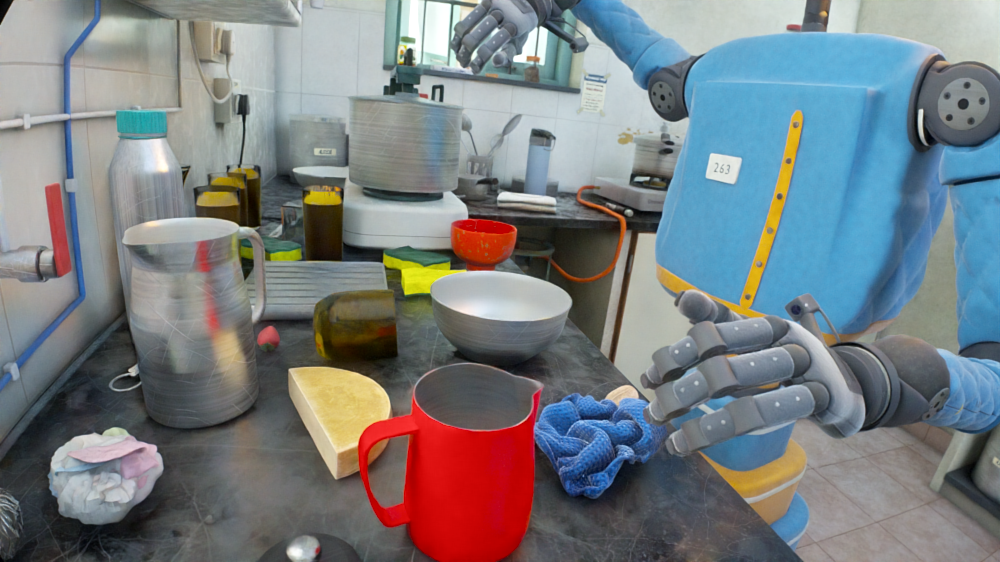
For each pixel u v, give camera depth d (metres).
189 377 0.386
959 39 1.807
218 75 1.001
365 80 1.793
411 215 0.929
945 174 0.531
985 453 1.552
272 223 1.108
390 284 0.802
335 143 1.654
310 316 0.634
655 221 1.667
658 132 2.198
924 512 1.571
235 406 0.422
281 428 0.423
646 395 1.914
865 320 0.650
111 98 0.542
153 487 0.334
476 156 1.856
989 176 0.490
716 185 0.780
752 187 0.718
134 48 0.592
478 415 0.369
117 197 0.458
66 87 0.429
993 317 0.491
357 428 0.391
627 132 2.156
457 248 0.877
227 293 0.396
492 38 0.636
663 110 0.925
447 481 0.288
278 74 1.701
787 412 0.253
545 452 0.406
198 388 0.392
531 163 1.727
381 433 0.287
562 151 2.102
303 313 0.630
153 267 0.358
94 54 0.489
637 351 1.826
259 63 1.418
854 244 0.621
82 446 0.290
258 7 0.597
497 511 0.297
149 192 0.464
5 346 0.356
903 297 0.698
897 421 0.330
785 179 0.673
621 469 0.420
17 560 0.242
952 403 0.358
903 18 2.056
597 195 2.168
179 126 0.789
